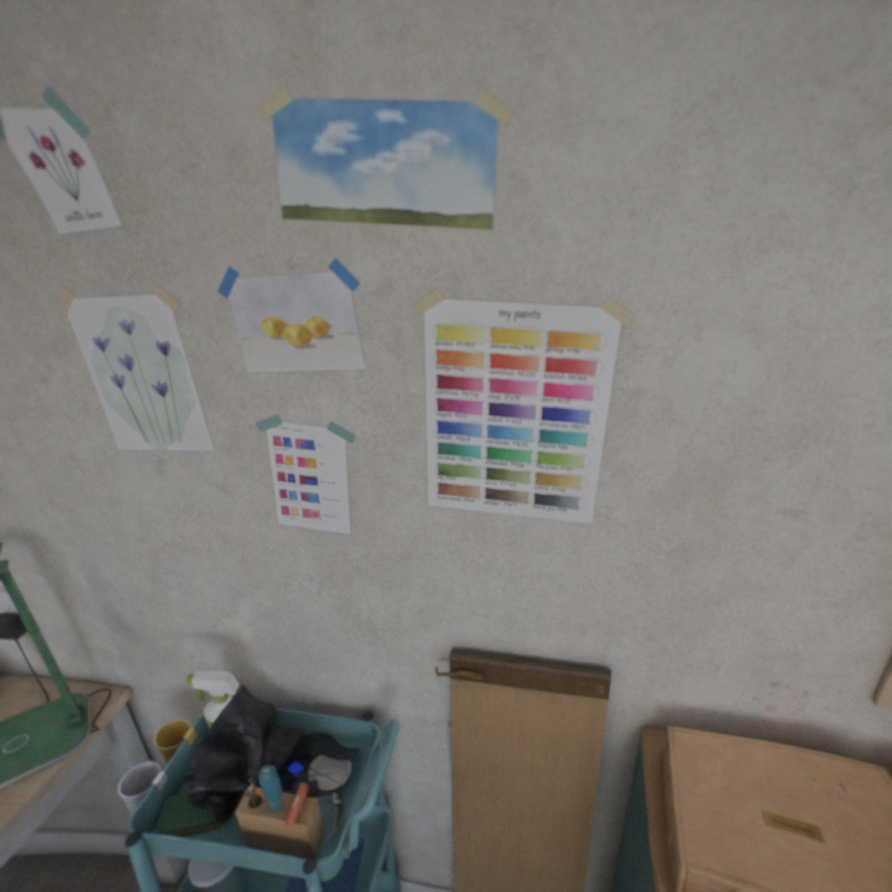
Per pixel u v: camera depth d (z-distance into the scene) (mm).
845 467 857
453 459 973
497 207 779
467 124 738
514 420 919
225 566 1190
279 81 755
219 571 1200
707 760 1023
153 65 777
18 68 818
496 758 1245
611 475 934
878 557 915
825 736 1108
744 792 972
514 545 1034
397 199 797
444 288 843
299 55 737
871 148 680
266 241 858
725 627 1032
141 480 1123
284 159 798
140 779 1220
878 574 928
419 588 1122
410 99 737
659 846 977
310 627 1228
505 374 886
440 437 958
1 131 858
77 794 1736
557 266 800
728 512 926
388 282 854
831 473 865
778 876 873
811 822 935
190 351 969
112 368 1013
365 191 799
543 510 987
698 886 884
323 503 1067
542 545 1022
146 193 857
